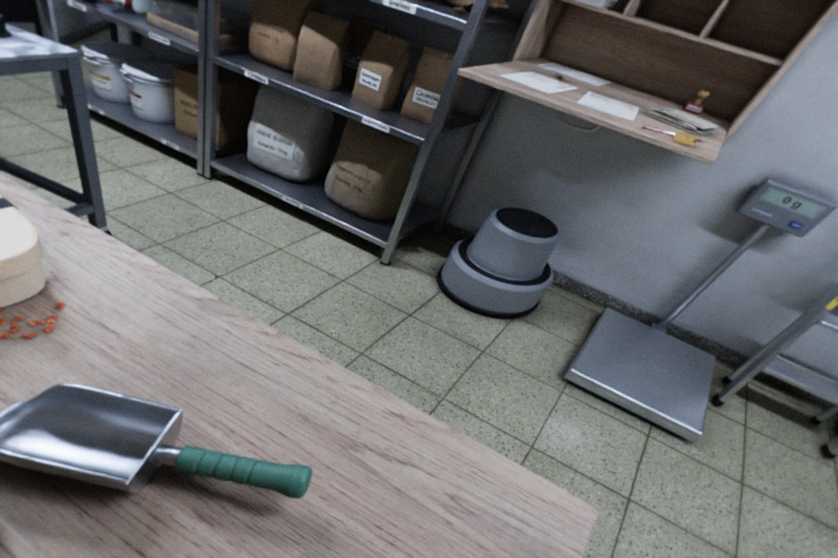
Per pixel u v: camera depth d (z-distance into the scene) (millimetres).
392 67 1723
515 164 2055
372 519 372
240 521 350
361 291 1904
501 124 1992
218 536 338
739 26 1479
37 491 335
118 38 2748
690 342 2101
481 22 1416
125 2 2107
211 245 1924
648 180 1842
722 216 1788
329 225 2238
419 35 1953
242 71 1889
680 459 1575
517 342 1868
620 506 1383
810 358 1909
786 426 1825
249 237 2024
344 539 356
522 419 1563
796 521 1479
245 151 2654
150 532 331
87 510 333
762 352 1841
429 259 2197
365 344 1677
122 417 378
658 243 1950
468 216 2298
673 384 1758
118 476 318
